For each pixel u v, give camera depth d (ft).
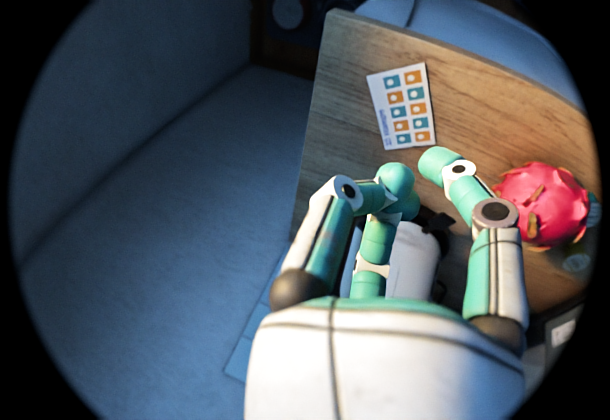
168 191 2.276
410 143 1.047
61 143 1.738
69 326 1.493
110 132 2.147
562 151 0.817
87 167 2.048
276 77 3.767
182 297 1.750
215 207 2.240
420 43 0.780
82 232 1.916
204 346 1.584
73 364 1.358
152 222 2.068
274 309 0.214
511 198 0.836
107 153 2.200
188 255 1.943
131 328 1.573
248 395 0.176
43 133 1.561
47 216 1.812
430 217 1.233
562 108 0.720
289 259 0.239
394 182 0.359
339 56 0.909
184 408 1.356
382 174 0.371
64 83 1.571
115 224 2.006
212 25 2.809
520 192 0.810
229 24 3.084
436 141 1.006
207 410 1.370
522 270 0.227
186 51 2.618
